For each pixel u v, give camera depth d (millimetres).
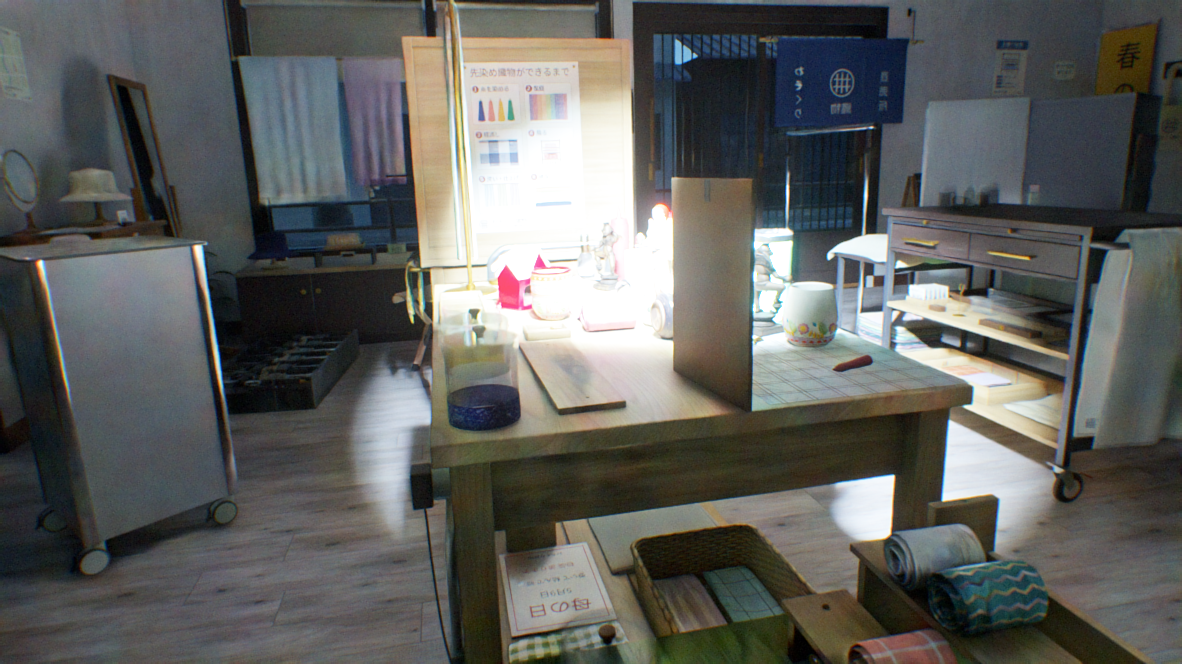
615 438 871
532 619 1386
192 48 4323
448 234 2527
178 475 2035
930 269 2992
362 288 4219
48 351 1761
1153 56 5327
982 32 5496
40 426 1991
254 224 4594
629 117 2579
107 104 3880
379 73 4322
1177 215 2168
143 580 1870
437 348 1268
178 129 4396
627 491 948
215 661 1550
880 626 836
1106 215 2237
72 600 1791
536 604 1434
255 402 3137
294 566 1915
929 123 3918
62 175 3358
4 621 1714
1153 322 1919
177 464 2030
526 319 1485
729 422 902
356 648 1579
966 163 3936
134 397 1925
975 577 715
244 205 4570
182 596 1794
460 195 2509
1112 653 737
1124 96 3509
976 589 704
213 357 2066
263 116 4255
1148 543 1901
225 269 4623
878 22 5282
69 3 3551
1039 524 2015
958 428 2735
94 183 3177
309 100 4291
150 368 1947
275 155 4278
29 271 1715
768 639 914
